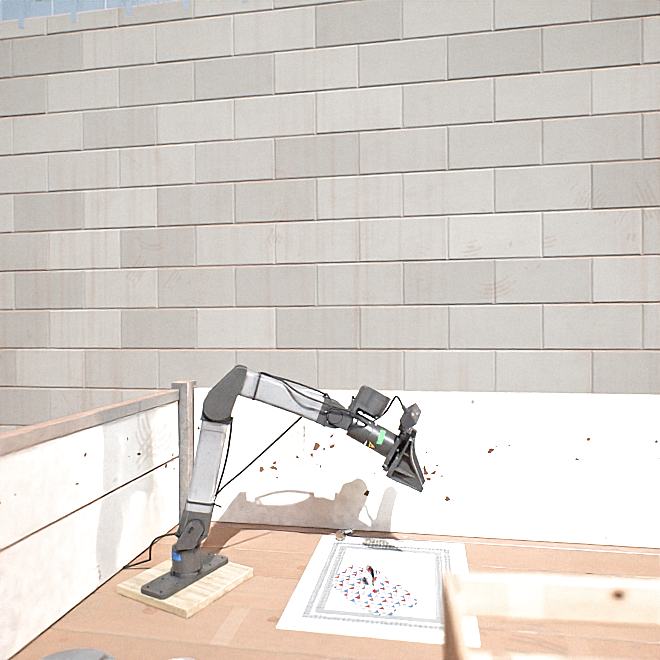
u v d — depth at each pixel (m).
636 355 2.286
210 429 1.146
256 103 2.569
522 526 1.393
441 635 0.969
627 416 1.348
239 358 2.593
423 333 2.440
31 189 2.783
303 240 2.534
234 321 2.597
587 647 0.936
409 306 2.453
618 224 2.295
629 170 2.285
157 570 1.198
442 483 1.428
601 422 1.358
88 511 1.117
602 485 1.359
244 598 1.110
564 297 2.334
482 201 2.391
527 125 2.356
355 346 2.495
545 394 1.382
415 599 1.092
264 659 0.908
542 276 2.349
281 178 2.552
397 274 2.459
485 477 1.409
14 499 0.919
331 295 2.514
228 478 1.532
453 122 2.411
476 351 2.401
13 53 2.794
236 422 1.526
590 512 1.364
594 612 0.549
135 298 2.686
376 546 1.357
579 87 2.317
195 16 2.619
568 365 2.334
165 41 2.646
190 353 2.637
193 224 2.630
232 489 1.530
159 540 1.411
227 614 1.049
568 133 2.327
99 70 2.712
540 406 1.383
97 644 0.954
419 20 2.433
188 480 1.522
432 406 1.431
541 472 1.384
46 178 2.769
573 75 2.321
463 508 1.419
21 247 2.795
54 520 1.016
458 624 0.473
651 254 2.276
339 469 1.476
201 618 1.036
